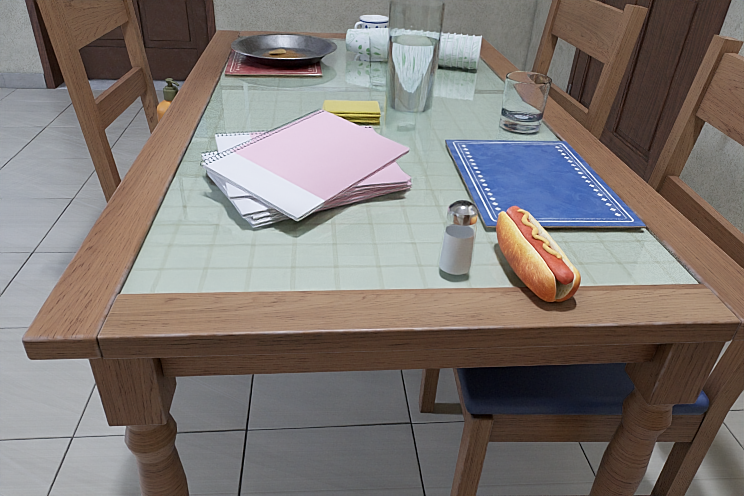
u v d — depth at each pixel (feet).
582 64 9.420
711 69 3.229
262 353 1.866
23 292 5.861
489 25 11.461
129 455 4.270
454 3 11.176
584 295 2.067
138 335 1.787
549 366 3.073
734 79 3.075
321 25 11.182
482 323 1.908
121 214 2.415
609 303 2.033
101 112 4.292
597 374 3.037
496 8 11.296
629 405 2.531
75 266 2.083
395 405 4.795
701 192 6.572
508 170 2.933
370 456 4.355
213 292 1.989
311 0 10.921
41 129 9.562
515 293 2.059
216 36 5.222
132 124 9.934
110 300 1.928
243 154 2.629
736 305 2.056
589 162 3.109
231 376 4.994
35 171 8.222
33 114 10.133
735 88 3.061
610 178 2.943
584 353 2.271
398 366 2.220
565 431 3.038
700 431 3.066
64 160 8.577
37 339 1.759
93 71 11.867
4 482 4.038
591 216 2.548
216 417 4.607
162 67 11.944
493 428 3.004
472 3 11.206
